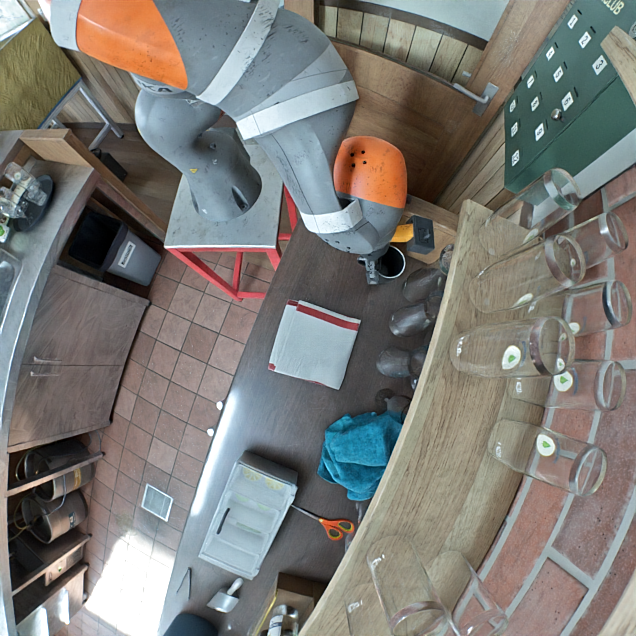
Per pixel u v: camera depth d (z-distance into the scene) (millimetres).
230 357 1566
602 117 220
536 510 238
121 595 1182
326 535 598
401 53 840
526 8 352
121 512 1348
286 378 675
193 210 785
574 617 103
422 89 828
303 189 291
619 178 238
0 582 435
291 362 672
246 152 783
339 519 605
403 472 296
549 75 312
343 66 205
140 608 1169
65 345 973
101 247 1388
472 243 350
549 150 333
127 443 1448
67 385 1023
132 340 1511
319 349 680
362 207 329
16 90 778
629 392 181
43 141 638
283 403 664
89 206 1274
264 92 189
